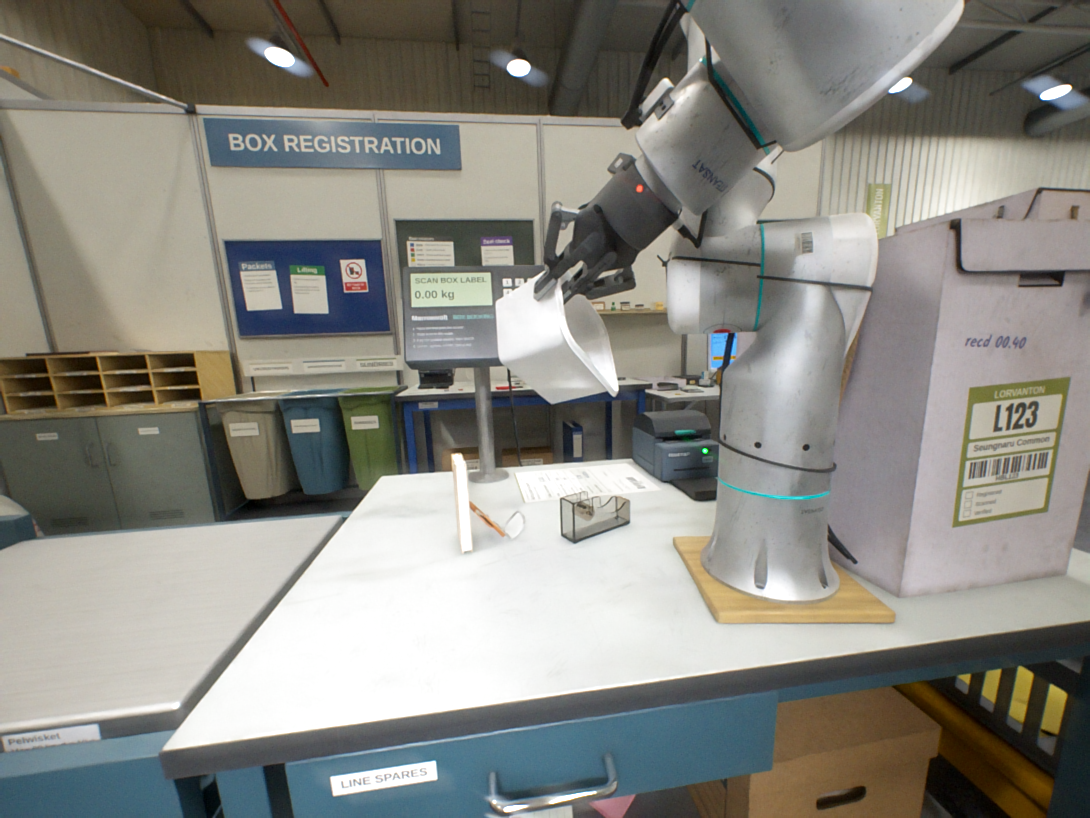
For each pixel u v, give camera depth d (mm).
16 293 2429
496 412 3035
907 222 13650
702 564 558
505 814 356
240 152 2534
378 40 10844
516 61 9181
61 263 2524
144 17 9887
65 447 2293
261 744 349
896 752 641
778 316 452
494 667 414
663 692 393
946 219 874
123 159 2471
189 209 2560
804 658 411
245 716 368
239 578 595
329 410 2459
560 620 481
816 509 473
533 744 388
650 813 778
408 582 571
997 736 823
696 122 340
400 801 380
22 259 2471
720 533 535
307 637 467
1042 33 11529
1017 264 431
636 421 1064
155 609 528
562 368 544
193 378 2693
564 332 474
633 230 409
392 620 491
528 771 393
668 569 580
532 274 850
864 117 12826
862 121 12863
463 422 3016
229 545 700
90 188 2475
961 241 416
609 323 3025
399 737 365
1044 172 13946
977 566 506
